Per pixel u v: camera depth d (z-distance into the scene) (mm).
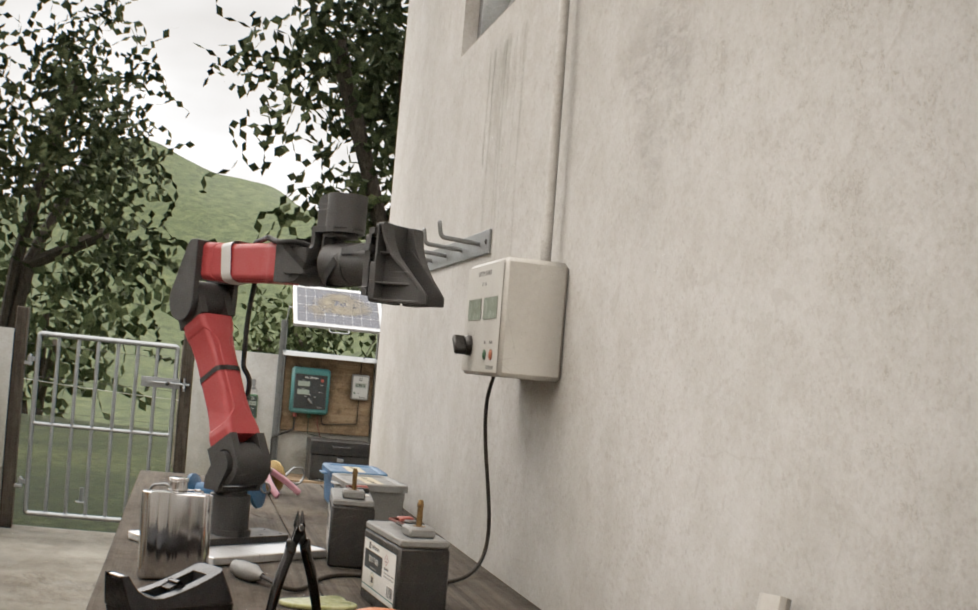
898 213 785
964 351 700
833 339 855
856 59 855
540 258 1525
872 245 814
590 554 1314
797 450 891
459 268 2104
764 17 1011
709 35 1124
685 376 1110
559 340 1476
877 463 782
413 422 2386
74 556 5922
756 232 993
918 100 771
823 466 851
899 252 780
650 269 1222
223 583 1224
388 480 2197
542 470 1518
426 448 2238
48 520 6966
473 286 1615
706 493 1040
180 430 6811
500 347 1458
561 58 1536
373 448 2845
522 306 1464
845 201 855
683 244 1144
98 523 7091
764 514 931
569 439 1425
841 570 811
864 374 809
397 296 1468
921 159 763
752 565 942
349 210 1550
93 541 6436
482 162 2007
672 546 1100
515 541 1605
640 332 1233
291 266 1583
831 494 836
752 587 937
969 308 699
